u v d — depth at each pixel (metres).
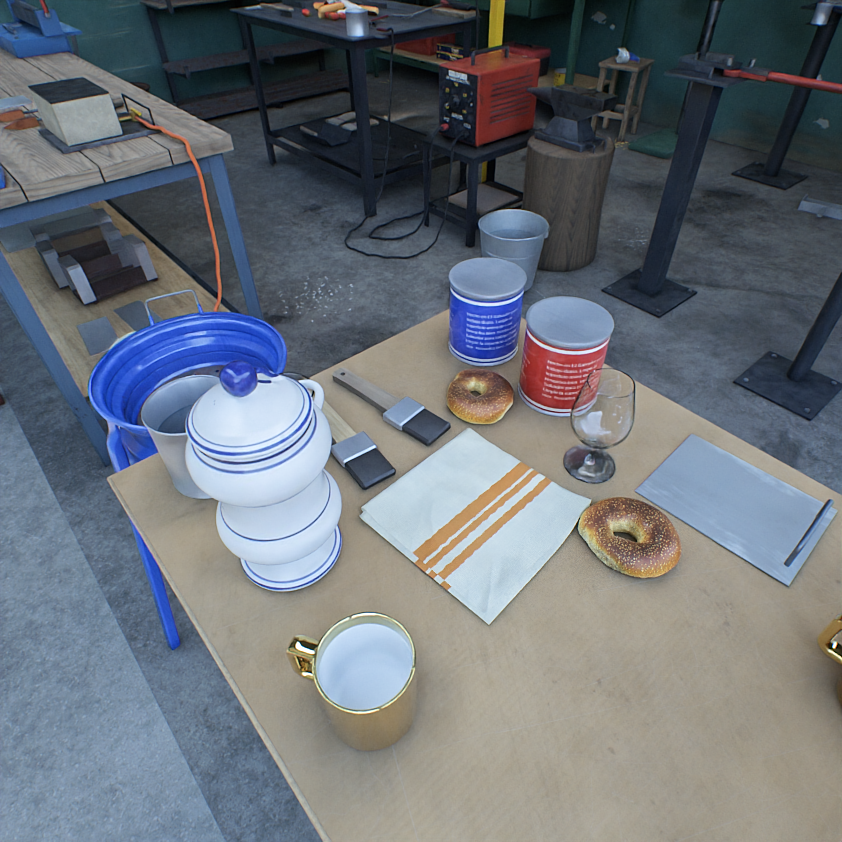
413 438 0.759
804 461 1.824
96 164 1.401
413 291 2.610
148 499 0.690
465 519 0.656
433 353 0.895
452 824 0.448
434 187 3.491
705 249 2.867
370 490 0.695
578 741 0.490
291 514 0.526
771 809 0.453
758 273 2.687
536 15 4.025
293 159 3.877
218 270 1.666
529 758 0.481
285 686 0.527
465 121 2.622
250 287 1.854
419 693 0.521
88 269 2.258
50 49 2.321
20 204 1.339
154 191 3.503
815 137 3.595
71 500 1.747
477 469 0.712
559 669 0.535
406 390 0.831
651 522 0.619
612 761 0.479
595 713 0.506
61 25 2.467
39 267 2.329
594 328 0.726
